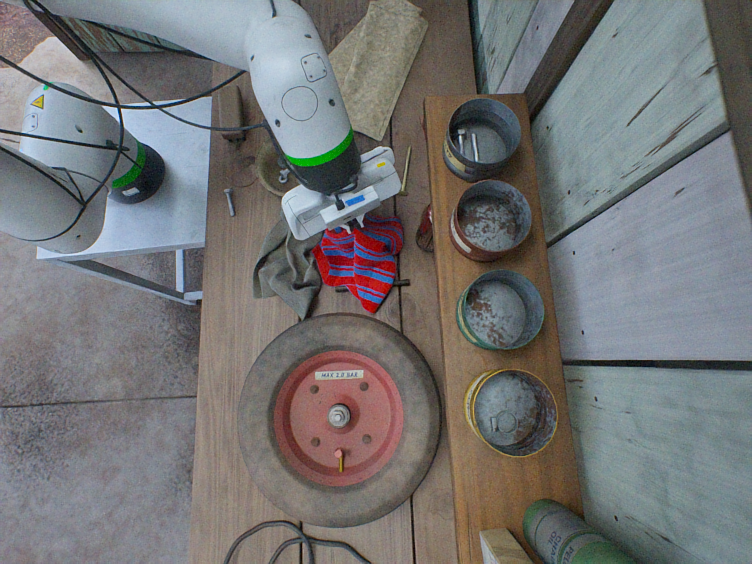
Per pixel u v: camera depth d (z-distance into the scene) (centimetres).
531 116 63.7
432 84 92.6
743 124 7.7
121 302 168.4
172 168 96.7
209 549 72.6
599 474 50.0
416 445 65.4
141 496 152.9
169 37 52.1
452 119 57.9
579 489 52.2
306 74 45.8
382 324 70.8
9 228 62.0
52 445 156.8
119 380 161.8
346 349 69.4
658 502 40.0
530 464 52.8
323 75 47.5
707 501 34.3
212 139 89.6
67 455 156.0
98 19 49.1
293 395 70.7
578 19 48.4
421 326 81.0
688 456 35.8
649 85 38.7
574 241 53.5
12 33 195.6
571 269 54.6
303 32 49.1
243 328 80.8
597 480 50.5
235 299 82.1
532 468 52.7
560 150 56.4
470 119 61.8
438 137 62.7
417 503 74.2
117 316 167.2
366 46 92.5
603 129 46.1
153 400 160.2
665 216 37.1
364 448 69.0
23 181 57.6
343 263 83.3
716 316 32.2
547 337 56.3
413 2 97.3
